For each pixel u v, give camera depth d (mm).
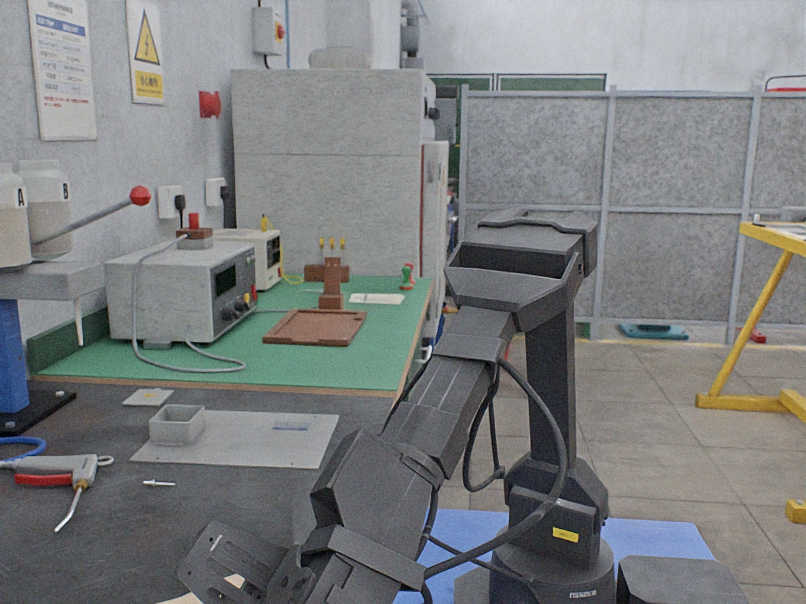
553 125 4463
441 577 833
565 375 653
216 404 1272
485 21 8544
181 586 761
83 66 1599
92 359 1518
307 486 979
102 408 1249
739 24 8256
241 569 489
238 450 1082
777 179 4390
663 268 4581
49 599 738
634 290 4631
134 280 1565
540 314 527
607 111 4410
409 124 2358
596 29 8432
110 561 804
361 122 2374
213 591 491
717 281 4562
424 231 2451
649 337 4758
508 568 715
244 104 2402
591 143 4462
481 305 531
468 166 4573
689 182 4449
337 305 1895
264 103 2395
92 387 1352
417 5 7945
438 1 8552
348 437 452
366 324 1816
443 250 2943
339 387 1366
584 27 8441
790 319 4565
